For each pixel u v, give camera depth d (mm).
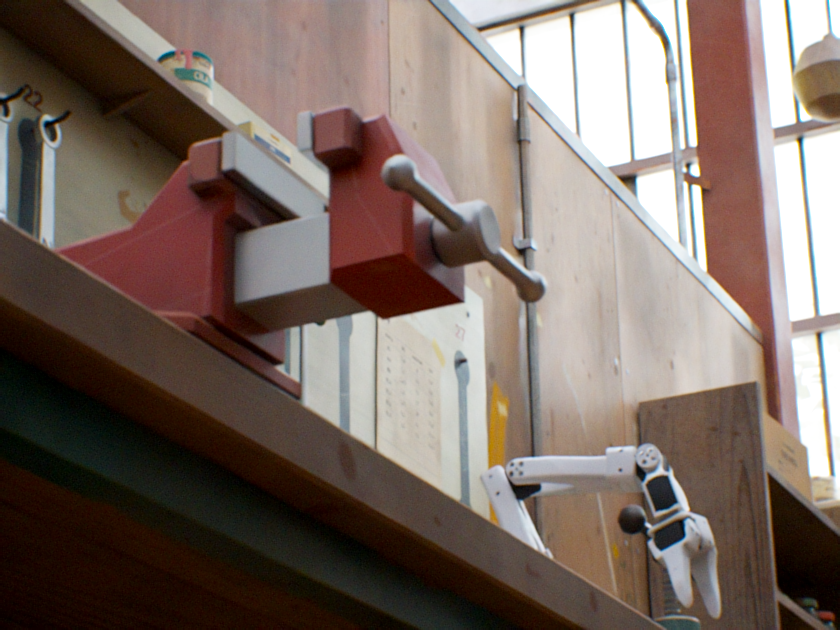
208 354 1188
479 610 1535
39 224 2363
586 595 1634
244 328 1233
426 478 3204
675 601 2706
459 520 1449
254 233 1238
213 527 1225
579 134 9033
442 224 1189
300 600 1518
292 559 1302
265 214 1267
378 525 1358
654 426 4169
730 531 4025
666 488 2122
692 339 4618
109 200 2554
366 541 1389
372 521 1350
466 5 9420
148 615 1548
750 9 5497
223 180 1228
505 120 3852
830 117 6449
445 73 3638
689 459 4112
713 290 4821
